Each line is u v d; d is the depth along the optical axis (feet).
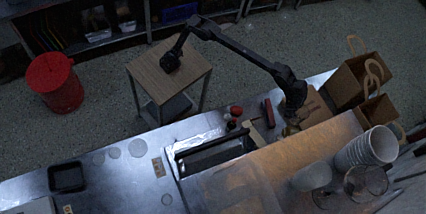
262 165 2.389
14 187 3.995
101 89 8.085
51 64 6.570
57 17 7.229
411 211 1.698
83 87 8.034
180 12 8.660
